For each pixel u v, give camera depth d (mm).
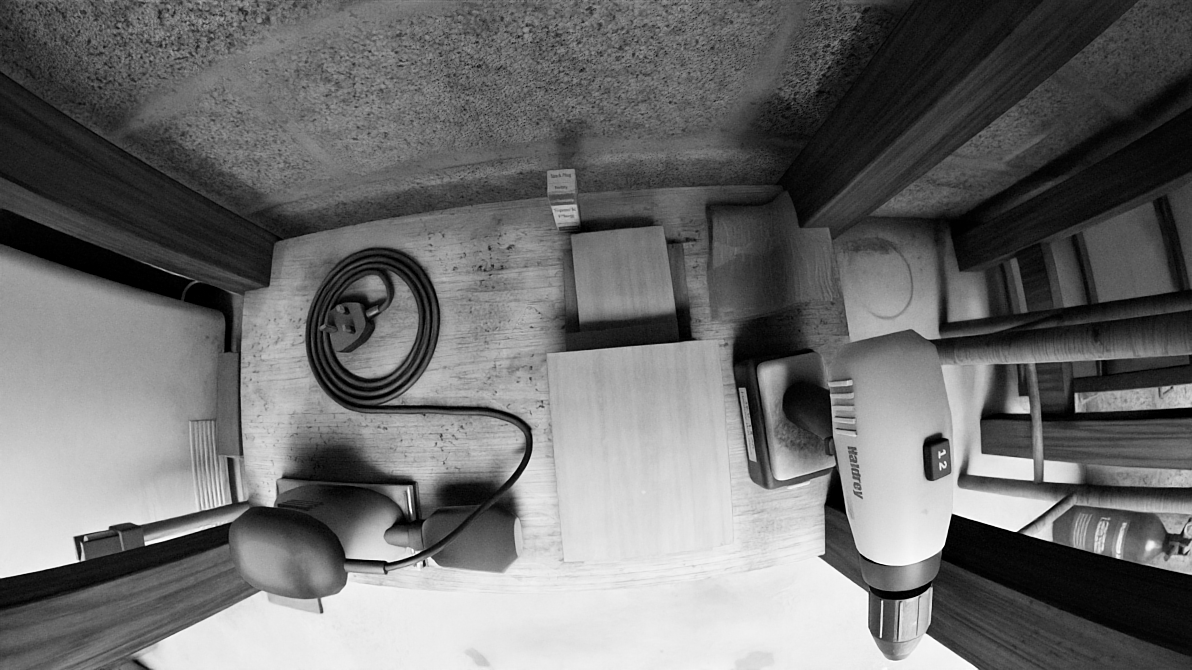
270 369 403
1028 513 572
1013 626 129
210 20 160
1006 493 456
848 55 284
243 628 537
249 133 292
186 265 304
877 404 188
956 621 176
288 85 252
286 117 289
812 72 312
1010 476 586
